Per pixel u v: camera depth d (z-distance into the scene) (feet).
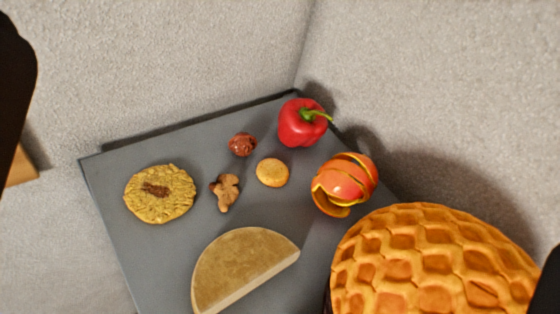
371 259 0.980
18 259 1.876
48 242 1.920
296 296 1.256
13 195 1.553
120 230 1.306
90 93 1.415
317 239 1.437
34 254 1.924
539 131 1.126
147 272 1.218
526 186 1.219
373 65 1.619
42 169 1.544
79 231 2.011
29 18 1.097
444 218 1.059
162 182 1.445
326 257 1.387
